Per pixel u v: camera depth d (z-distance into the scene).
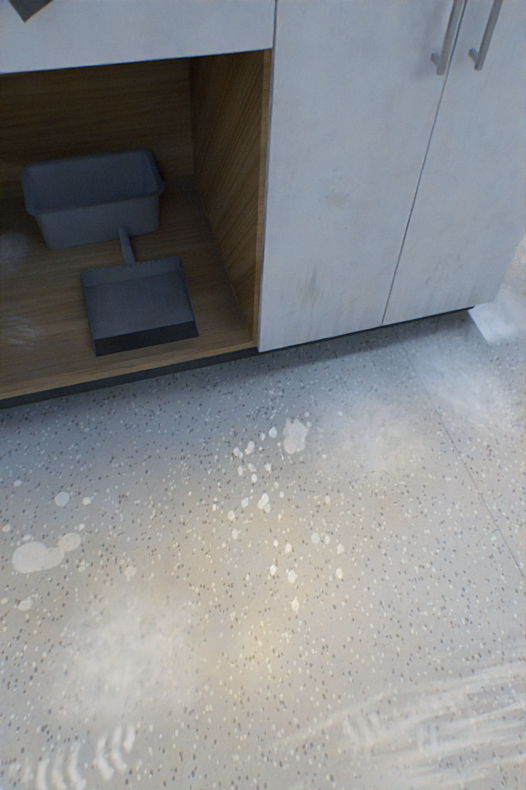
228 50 0.955
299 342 1.508
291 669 1.163
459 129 1.195
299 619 1.216
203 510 1.336
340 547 1.305
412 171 1.233
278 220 1.218
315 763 1.078
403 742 1.105
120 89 1.598
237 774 1.063
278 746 1.090
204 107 1.515
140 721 1.100
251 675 1.153
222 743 1.088
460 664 1.186
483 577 1.287
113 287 1.555
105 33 0.887
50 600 1.211
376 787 1.064
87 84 1.566
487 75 1.128
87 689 1.125
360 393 1.540
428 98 1.124
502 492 1.404
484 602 1.257
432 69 1.085
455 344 1.651
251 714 1.116
